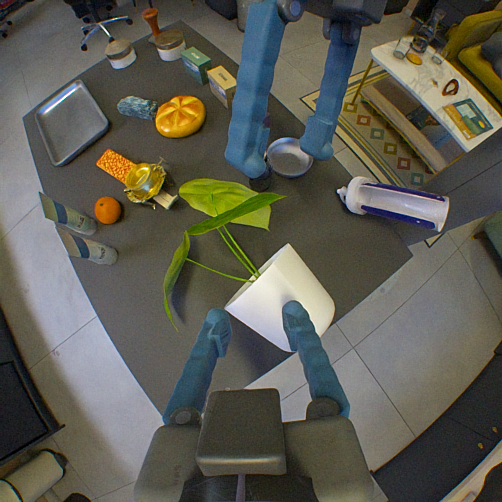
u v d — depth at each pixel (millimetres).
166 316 405
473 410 913
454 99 939
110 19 1466
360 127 1362
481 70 1039
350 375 1133
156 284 414
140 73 499
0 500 628
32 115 489
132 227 431
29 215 1283
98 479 1016
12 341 1136
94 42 1563
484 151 350
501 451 628
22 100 1470
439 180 498
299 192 441
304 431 96
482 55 1024
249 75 136
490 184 356
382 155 1329
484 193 380
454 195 453
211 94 482
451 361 1132
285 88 1418
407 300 1193
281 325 299
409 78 952
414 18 1396
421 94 935
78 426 1073
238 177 446
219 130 464
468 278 1210
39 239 1255
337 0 105
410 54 981
